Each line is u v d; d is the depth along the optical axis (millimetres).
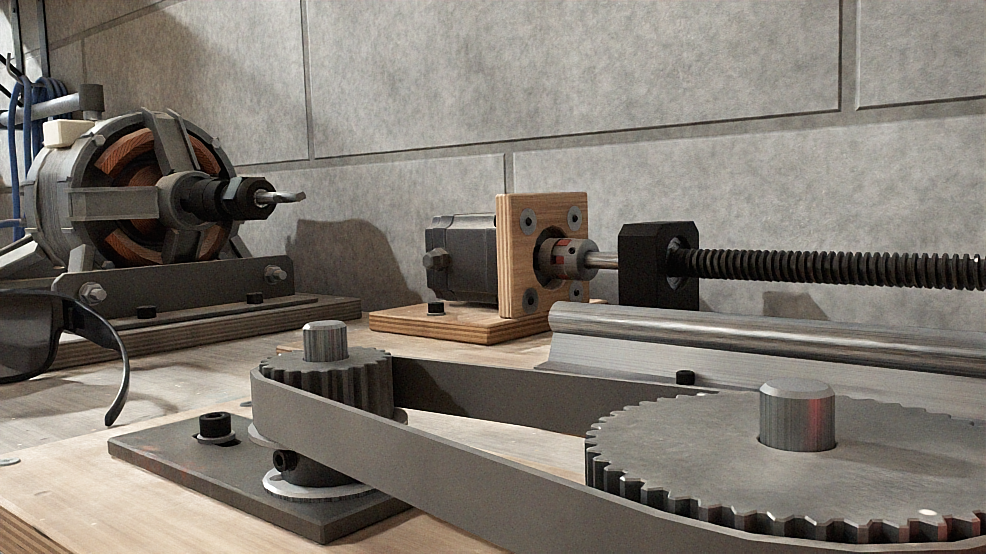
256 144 843
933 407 275
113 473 255
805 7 464
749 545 104
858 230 456
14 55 1260
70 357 521
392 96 700
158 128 617
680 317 338
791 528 105
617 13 545
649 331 346
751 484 117
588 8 560
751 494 113
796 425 131
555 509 128
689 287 446
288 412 197
